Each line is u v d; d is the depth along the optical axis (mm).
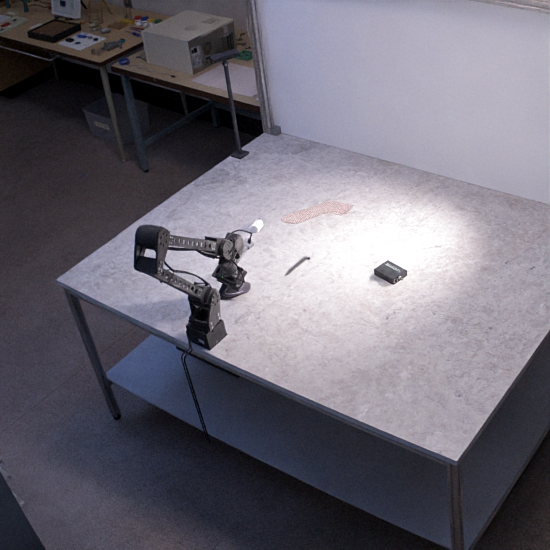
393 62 3393
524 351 2694
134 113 4890
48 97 6087
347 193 3470
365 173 3599
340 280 2997
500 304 2887
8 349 3754
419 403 2508
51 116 5812
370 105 3567
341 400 2516
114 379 3299
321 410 2541
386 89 3482
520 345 2717
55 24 5226
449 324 2803
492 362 2653
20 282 4189
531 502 3103
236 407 3192
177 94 5703
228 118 5530
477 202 3409
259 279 3001
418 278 3006
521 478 3199
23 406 3450
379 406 2497
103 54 4837
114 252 3135
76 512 2997
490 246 3162
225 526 2988
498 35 3100
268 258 3105
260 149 3783
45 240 4510
